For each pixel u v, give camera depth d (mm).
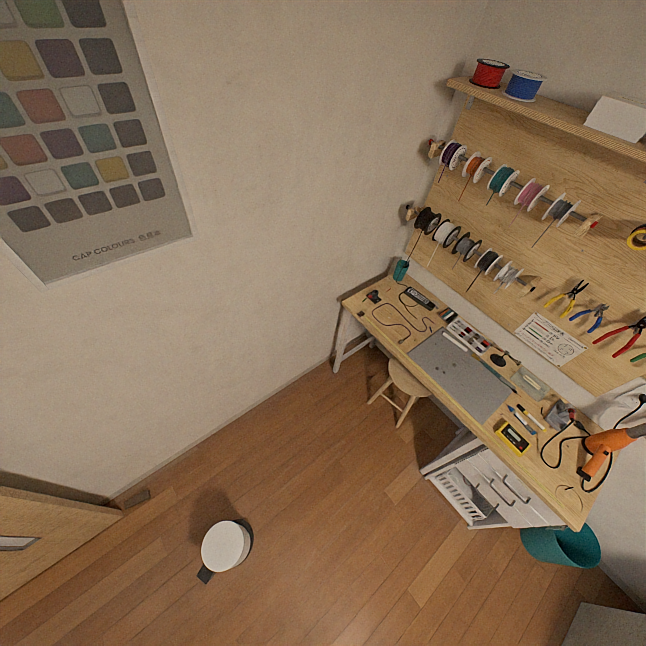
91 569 1306
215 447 1666
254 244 935
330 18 635
